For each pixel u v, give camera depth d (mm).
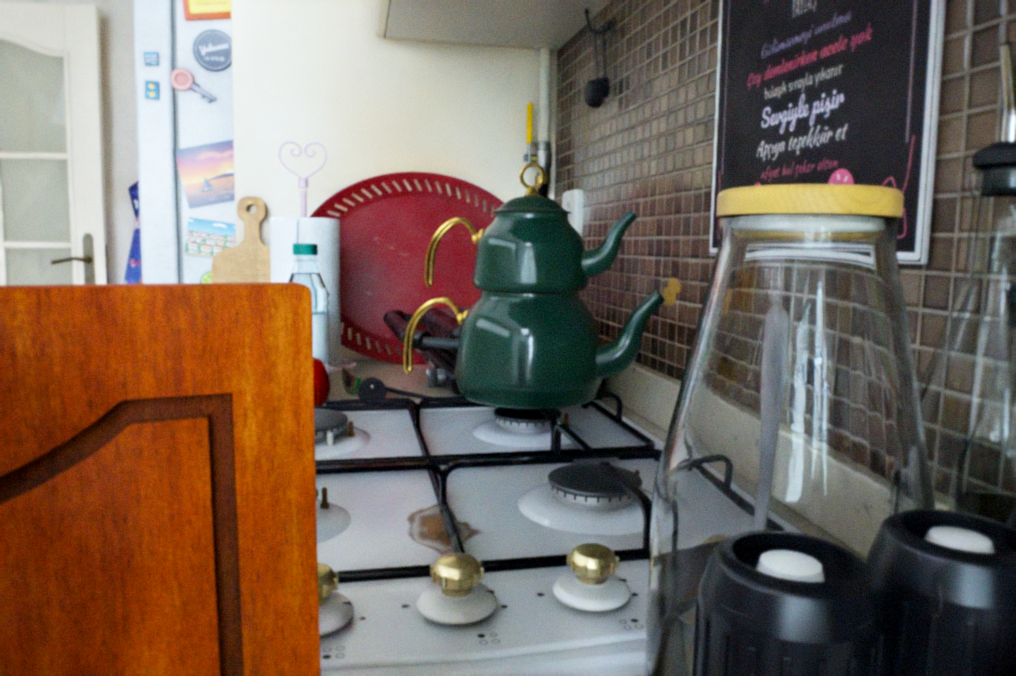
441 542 507
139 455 150
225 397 160
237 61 1222
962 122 441
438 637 366
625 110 1001
